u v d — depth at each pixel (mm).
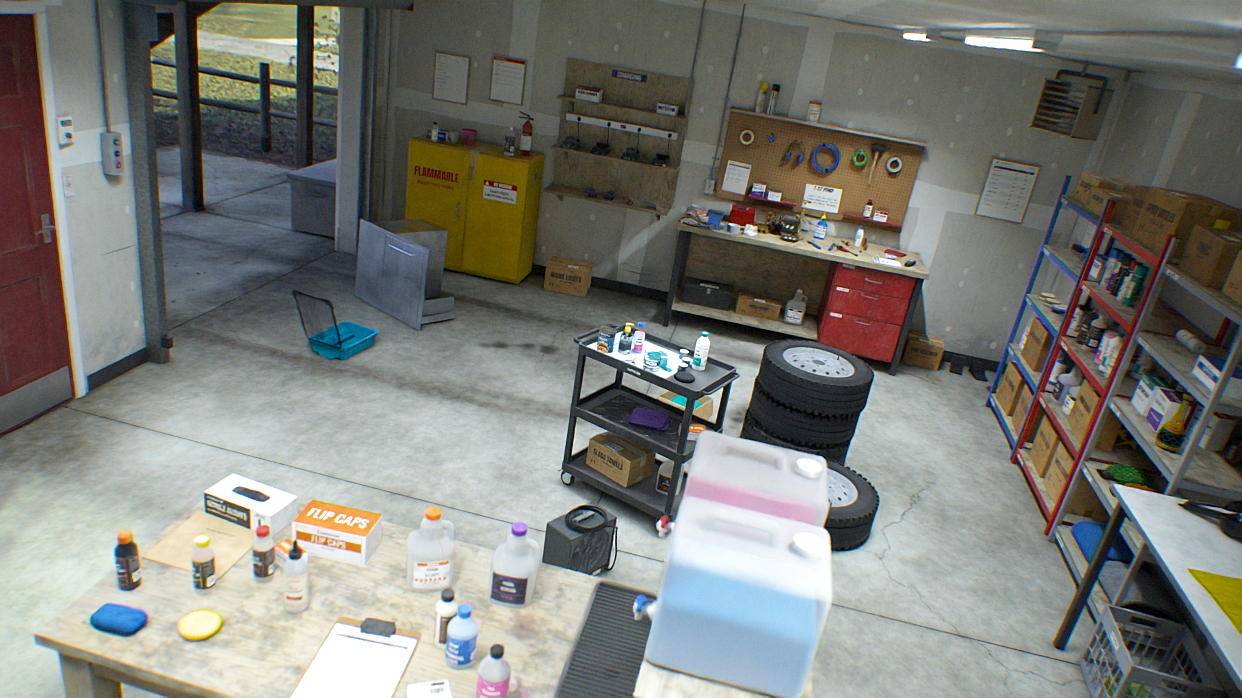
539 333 6548
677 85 6961
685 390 3949
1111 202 4964
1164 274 4158
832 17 6197
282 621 2143
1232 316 3460
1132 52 2983
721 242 7336
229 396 4938
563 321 6859
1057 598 4301
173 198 8377
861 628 3858
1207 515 3423
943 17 2855
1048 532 4857
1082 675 3772
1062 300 6141
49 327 4374
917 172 6836
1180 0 1053
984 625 4008
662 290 7657
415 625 2204
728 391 4300
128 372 5015
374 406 5092
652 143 7177
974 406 6506
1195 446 3556
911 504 4971
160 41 9742
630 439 4208
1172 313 4741
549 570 2497
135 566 2141
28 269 4160
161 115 11930
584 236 7624
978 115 6586
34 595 3270
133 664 1942
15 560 3429
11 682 2882
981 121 6597
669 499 4169
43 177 4127
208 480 4148
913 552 4502
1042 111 6044
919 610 4044
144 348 5122
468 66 7269
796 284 7332
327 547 2380
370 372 5501
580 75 7095
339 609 2215
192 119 7736
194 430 4544
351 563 2390
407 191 7334
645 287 7677
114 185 4598
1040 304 5941
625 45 6950
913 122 6705
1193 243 4011
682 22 6794
